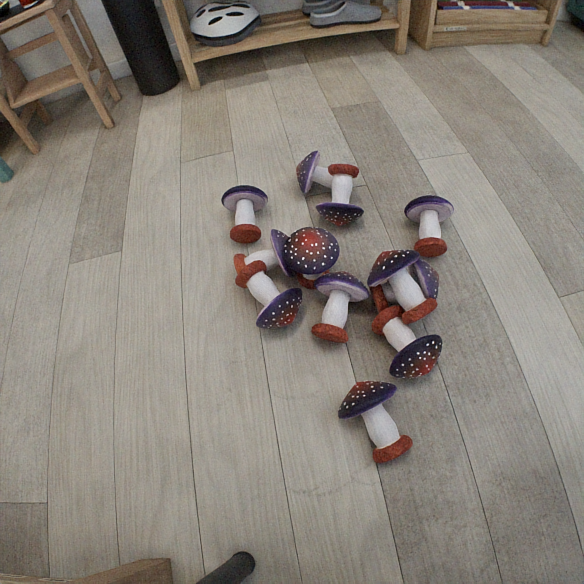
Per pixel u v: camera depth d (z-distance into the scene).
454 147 0.959
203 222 0.925
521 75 1.129
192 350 0.751
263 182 0.970
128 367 0.749
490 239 0.794
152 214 0.966
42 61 1.289
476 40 1.248
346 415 0.568
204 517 0.584
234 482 0.611
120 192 1.033
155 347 0.765
